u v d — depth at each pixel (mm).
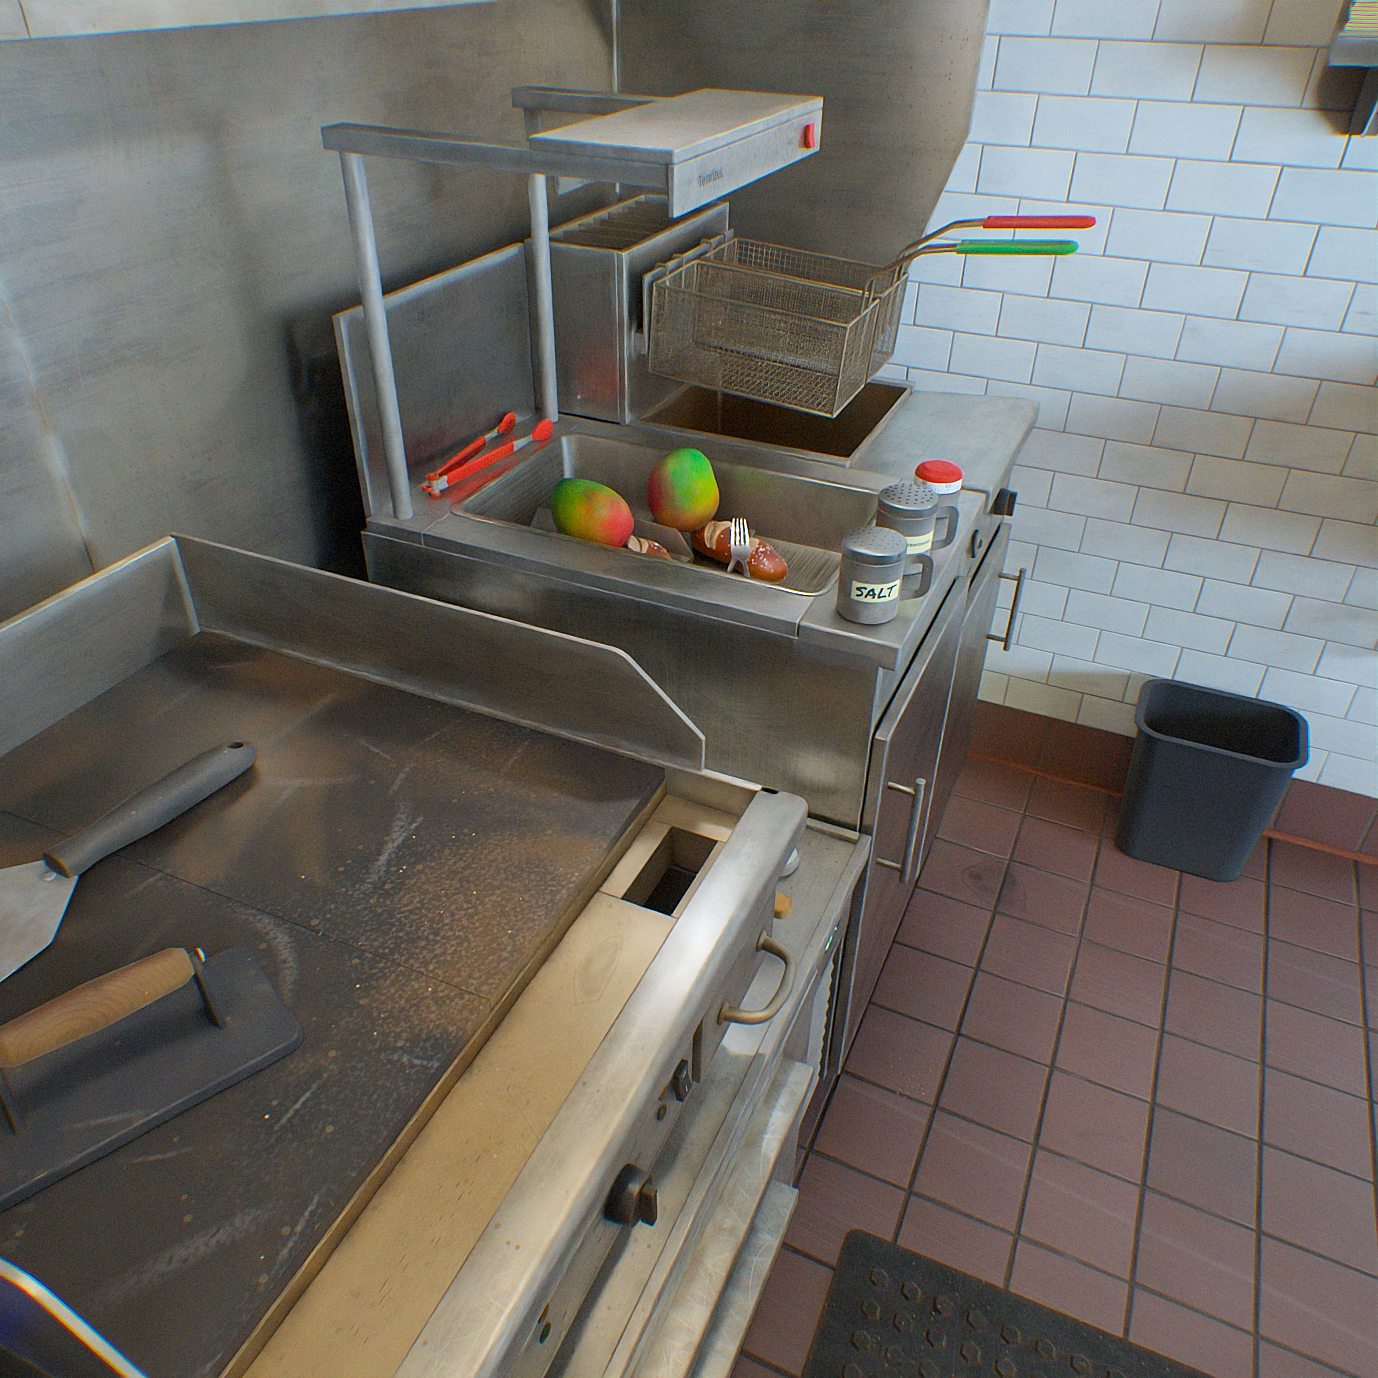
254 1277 635
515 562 1392
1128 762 2406
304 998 796
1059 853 2296
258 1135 707
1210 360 1941
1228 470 2020
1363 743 2175
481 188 1616
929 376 2156
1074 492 2155
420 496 1520
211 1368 596
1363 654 2089
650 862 968
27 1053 674
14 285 1022
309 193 1317
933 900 2180
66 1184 680
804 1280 1570
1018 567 2281
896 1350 1488
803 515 1606
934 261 2044
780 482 1599
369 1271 668
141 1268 639
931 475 1461
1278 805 2315
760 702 1344
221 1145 701
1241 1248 1622
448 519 1464
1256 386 1933
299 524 1438
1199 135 1785
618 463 1694
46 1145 689
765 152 1254
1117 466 2097
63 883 875
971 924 2129
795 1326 1520
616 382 1718
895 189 1789
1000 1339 1506
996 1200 1673
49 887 872
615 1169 712
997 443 1701
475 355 1598
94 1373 548
